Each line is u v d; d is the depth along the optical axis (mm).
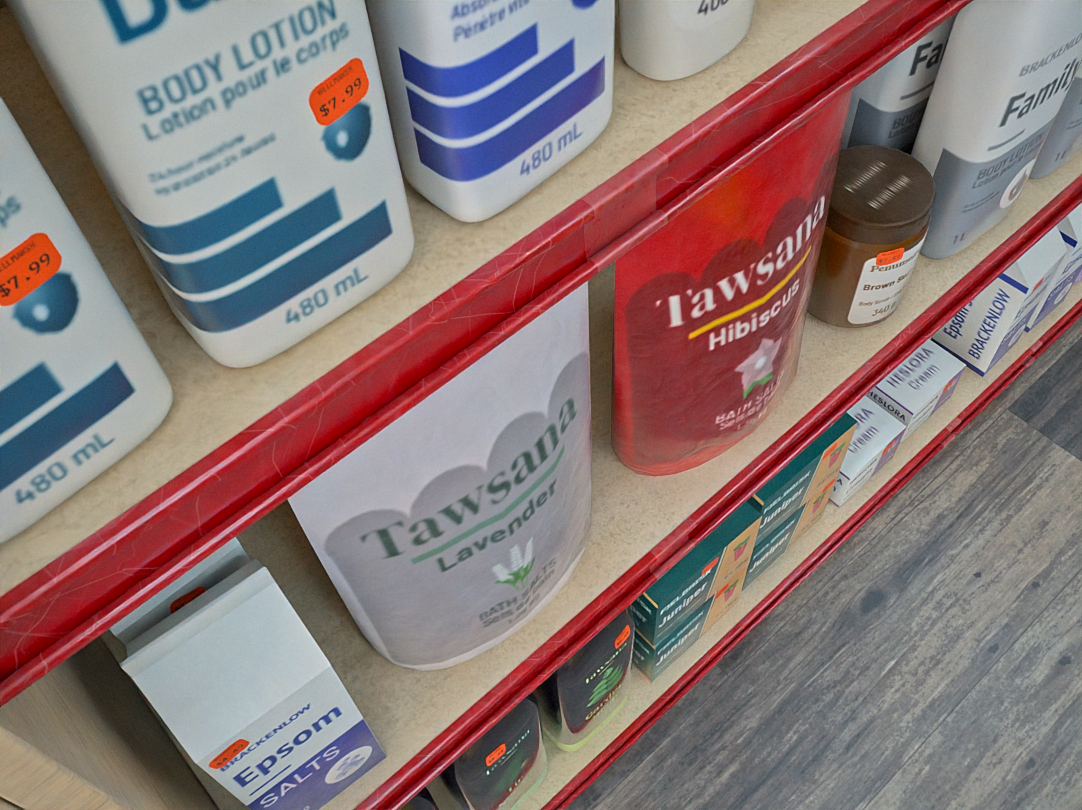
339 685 512
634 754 1096
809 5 426
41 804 352
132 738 517
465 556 558
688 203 408
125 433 308
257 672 478
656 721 1023
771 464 753
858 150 730
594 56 349
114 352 288
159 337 344
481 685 644
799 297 656
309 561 696
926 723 1100
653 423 660
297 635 484
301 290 320
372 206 318
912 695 1117
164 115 250
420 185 362
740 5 392
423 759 619
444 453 501
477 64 310
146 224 277
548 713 908
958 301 831
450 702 639
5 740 316
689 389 642
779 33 417
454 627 602
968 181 742
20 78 423
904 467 1132
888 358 795
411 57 311
